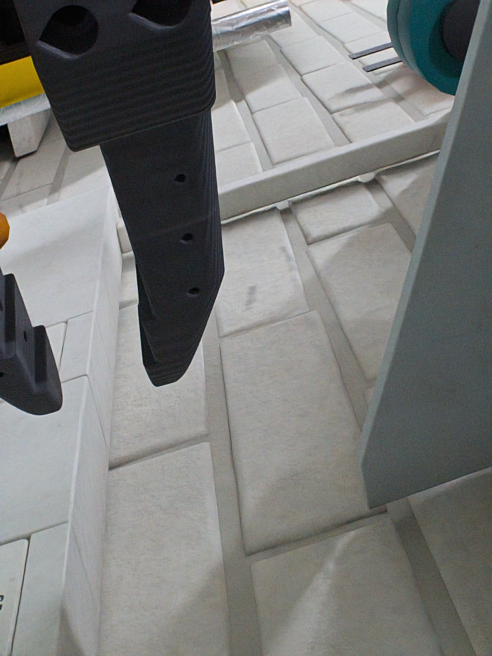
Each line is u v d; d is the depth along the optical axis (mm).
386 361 438
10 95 458
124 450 580
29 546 418
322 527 464
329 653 390
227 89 1374
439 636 383
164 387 635
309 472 503
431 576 415
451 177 415
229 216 861
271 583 438
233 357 640
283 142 1051
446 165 413
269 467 517
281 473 509
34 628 368
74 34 111
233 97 1324
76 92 113
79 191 1125
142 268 153
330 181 860
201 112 121
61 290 685
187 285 157
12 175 1300
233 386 606
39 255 770
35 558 408
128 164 139
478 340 434
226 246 823
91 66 111
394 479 447
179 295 158
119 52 110
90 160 1239
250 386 600
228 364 634
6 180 1298
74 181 1171
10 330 164
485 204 419
